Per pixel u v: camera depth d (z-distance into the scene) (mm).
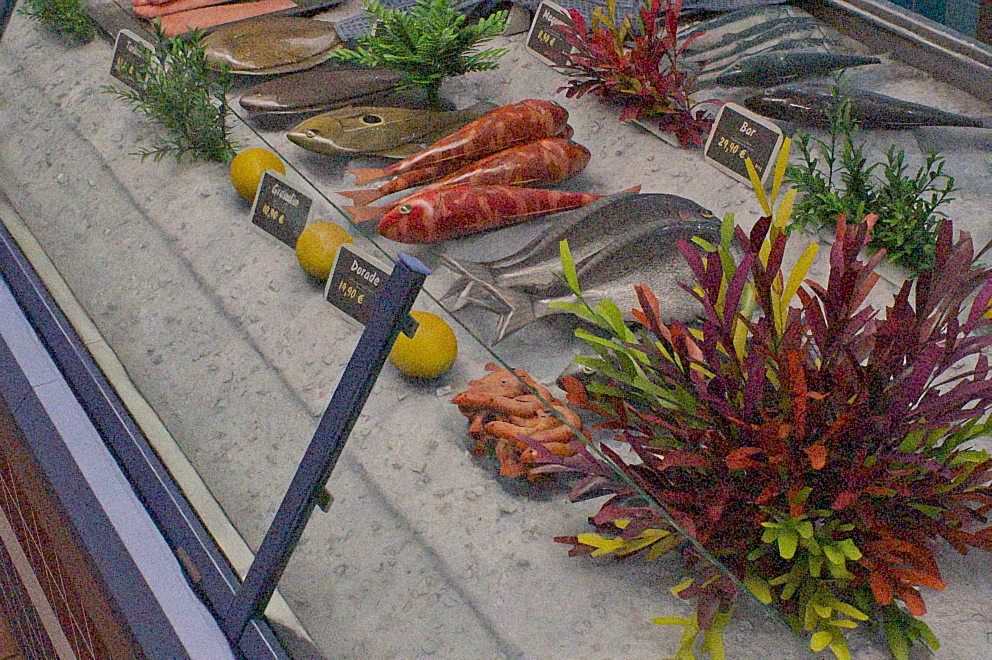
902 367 1316
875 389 1214
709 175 1757
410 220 1665
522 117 1770
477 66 1974
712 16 2148
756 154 1724
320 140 1875
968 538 1218
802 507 1167
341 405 1300
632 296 1519
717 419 1320
